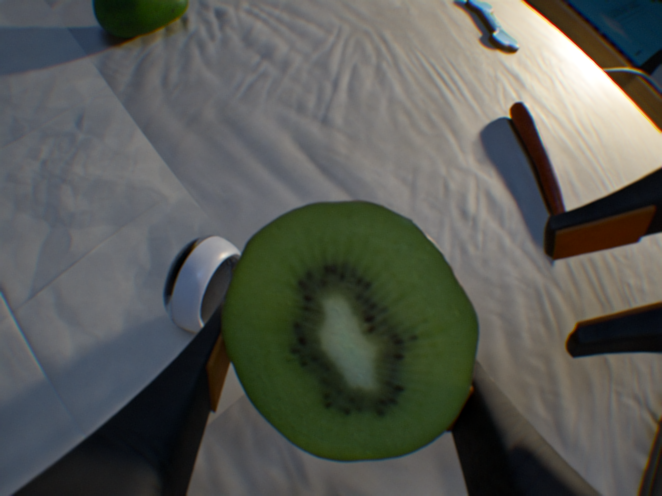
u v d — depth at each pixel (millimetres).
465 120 379
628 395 300
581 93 496
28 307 208
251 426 222
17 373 191
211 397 74
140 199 261
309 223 72
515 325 297
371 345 72
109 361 213
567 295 324
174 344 230
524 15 563
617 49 692
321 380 75
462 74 414
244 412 225
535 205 357
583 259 348
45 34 299
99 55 304
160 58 318
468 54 439
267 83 333
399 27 424
